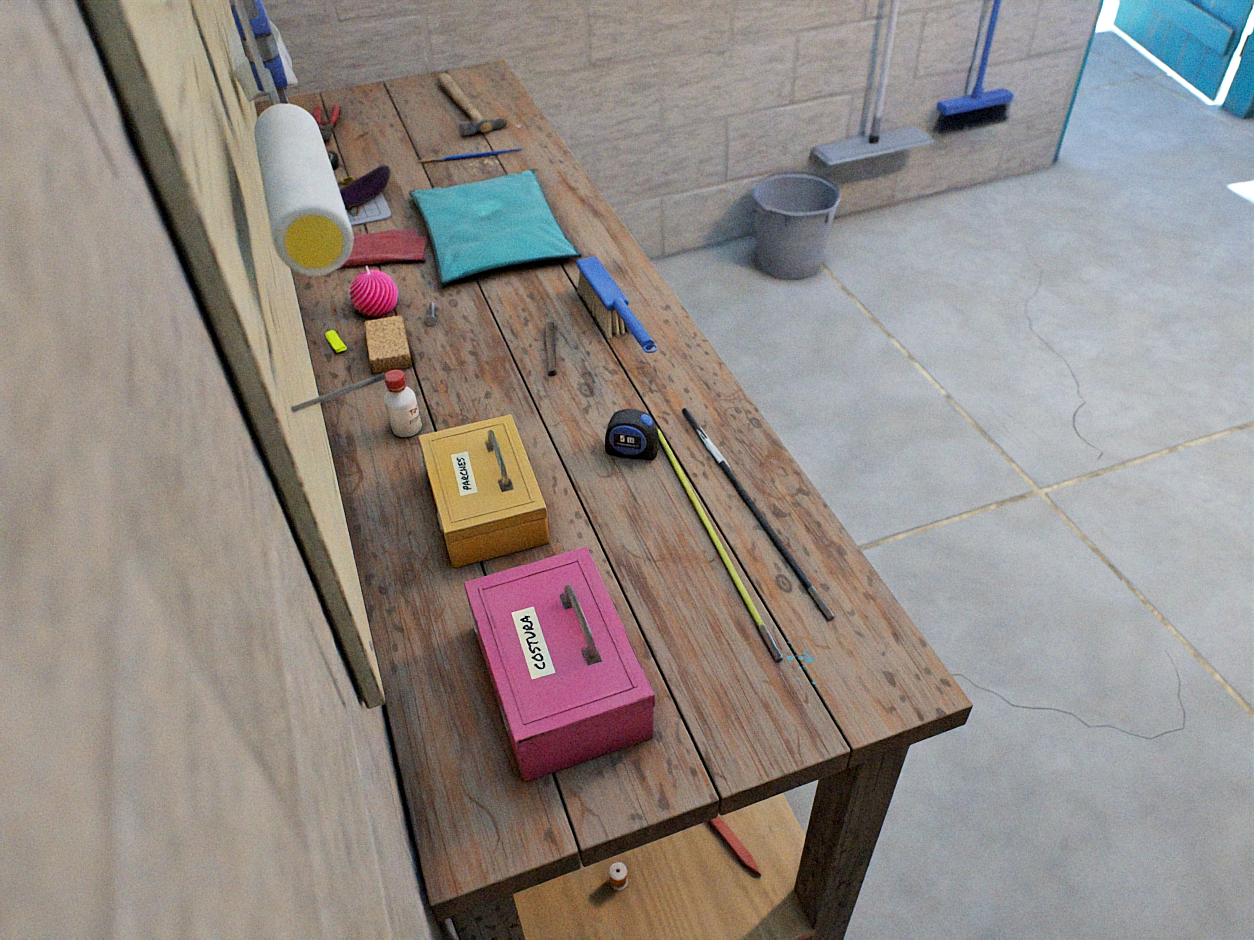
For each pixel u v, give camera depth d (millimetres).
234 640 418
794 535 1253
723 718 1064
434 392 1485
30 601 214
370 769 812
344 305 1662
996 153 3537
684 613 1168
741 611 1168
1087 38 3338
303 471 715
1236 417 2641
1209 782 1891
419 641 1151
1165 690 2041
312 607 718
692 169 3133
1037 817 1851
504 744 1050
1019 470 2527
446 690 1101
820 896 1422
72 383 289
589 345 1558
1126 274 3149
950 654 2122
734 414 1426
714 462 1355
